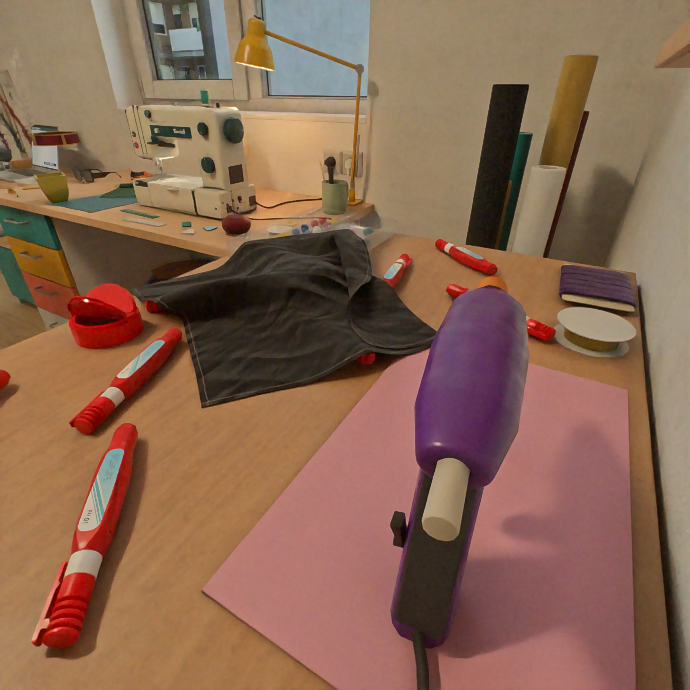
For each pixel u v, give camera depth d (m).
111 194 1.567
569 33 1.006
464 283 0.538
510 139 0.859
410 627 0.186
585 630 0.191
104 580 0.211
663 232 0.524
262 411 0.323
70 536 0.232
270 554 0.221
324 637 0.188
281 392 0.343
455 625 0.192
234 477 0.268
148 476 0.268
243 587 0.207
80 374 0.364
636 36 0.951
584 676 0.176
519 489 0.258
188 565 0.218
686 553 0.218
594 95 1.036
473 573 0.213
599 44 0.988
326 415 0.319
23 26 1.962
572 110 0.854
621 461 0.278
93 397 0.337
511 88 0.810
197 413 0.320
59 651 0.185
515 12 1.039
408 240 0.691
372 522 0.238
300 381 0.353
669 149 0.679
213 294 0.440
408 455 0.282
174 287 0.521
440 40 1.146
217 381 0.354
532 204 0.887
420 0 1.127
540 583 0.209
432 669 0.178
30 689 0.173
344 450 0.286
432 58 1.176
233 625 0.194
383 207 1.462
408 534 0.185
